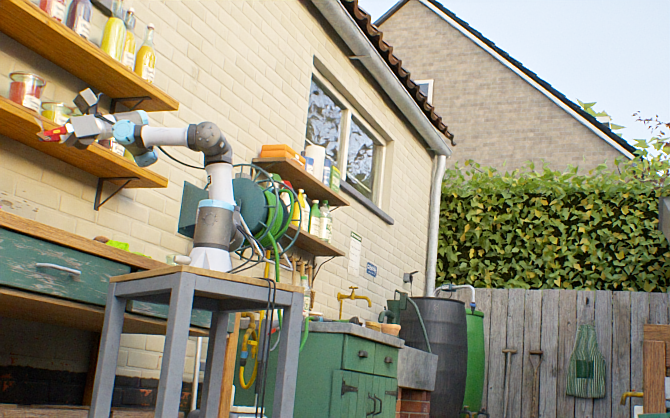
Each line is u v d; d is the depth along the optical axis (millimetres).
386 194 6194
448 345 5719
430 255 7094
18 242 1790
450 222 7533
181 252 3446
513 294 6927
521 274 7257
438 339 5707
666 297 6542
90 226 2890
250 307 2025
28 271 1818
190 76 3522
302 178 4281
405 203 6555
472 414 6037
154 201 3261
